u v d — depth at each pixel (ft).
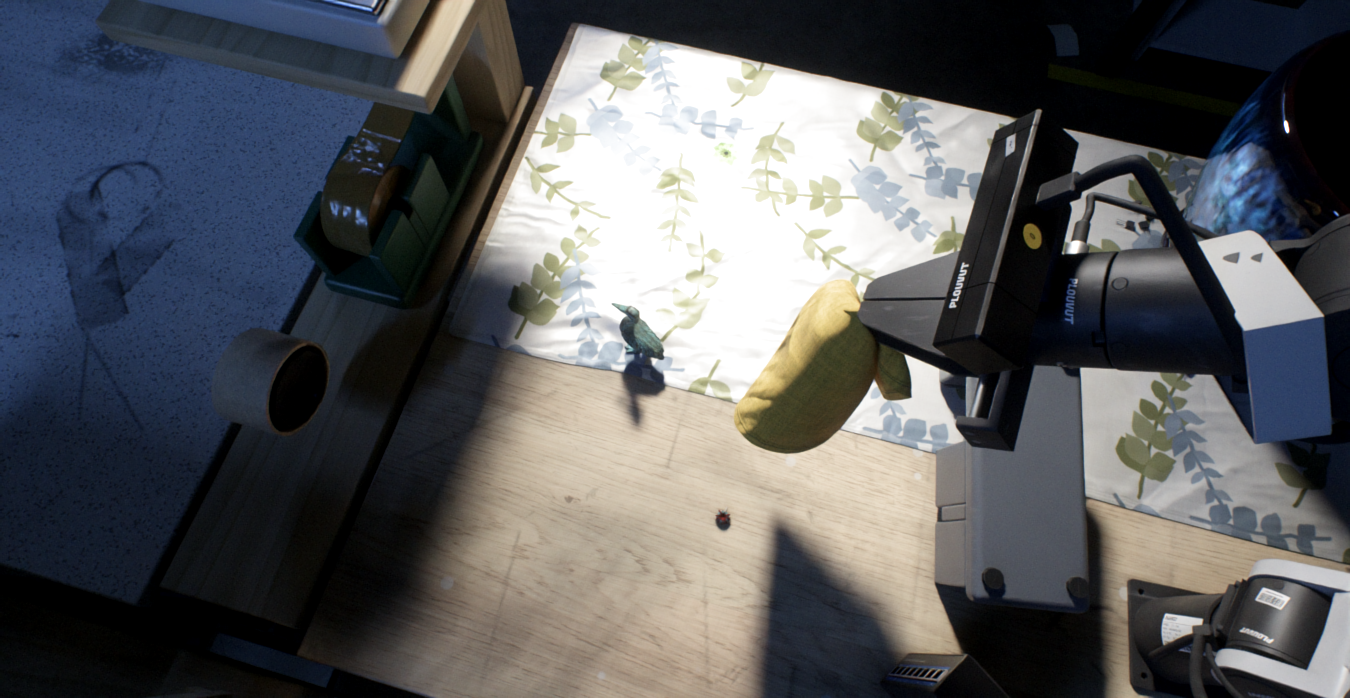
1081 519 1.857
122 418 2.267
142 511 2.160
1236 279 0.958
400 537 2.142
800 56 6.270
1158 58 6.313
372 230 2.166
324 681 3.772
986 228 1.064
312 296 2.435
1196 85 6.205
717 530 2.161
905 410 2.307
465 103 2.667
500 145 2.677
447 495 2.190
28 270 2.458
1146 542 2.164
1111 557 2.146
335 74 1.625
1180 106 6.117
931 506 2.196
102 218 2.538
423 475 2.212
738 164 2.655
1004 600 1.810
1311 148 2.314
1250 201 1.917
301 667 3.796
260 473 2.208
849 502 2.198
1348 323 0.854
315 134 2.685
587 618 2.064
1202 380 2.358
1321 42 1.934
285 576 2.096
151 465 2.213
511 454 2.240
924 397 2.324
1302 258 1.001
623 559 2.126
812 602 2.088
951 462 2.068
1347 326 0.857
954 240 2.545
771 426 1.689
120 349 2.354
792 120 2.734
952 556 1.993
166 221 2.537
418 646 2.030
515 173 2.632
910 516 2.184
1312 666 1.543
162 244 2.502
